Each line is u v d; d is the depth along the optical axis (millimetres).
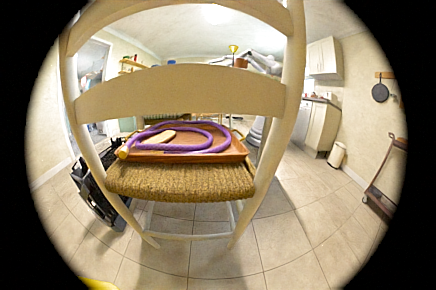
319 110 1006
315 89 1361
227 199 172
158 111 82
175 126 450
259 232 416
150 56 2233
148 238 241
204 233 421
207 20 1101
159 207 529
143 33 1098
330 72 717
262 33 1320
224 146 283
